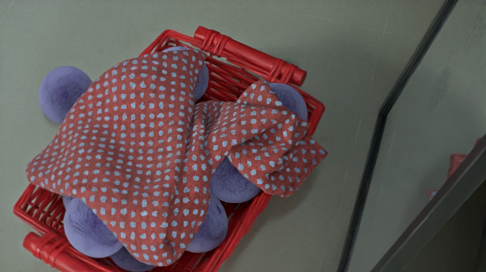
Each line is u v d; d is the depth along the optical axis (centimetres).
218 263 108.5
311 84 136.5
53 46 141.3
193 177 109.5
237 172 114.1
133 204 106.0
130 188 107.7
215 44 126.9
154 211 105.8
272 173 113.8
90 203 105.8
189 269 118.1
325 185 126.7
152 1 146.3
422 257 120.2
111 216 105.4
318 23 143.3
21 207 113.1
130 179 108.7
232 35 142.0
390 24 143.1
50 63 139.4
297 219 123.7
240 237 110.5
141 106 115.9
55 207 118.7
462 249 120.7
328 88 136.1
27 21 144.3
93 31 142.9
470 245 121.1
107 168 109.0
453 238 121.7
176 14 144.6
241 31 142.5
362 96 135.2
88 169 108.9
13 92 136.3
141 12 145.0
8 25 143.9
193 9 145.2
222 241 115.8
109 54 140.2
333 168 128.2
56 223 118.9
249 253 120.9
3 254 120.9
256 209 112.4
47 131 132.2
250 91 117.7
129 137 114.6
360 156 129.3
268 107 116.0
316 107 121.3
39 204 116.6
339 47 140.5
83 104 118.9
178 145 112.3
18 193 126.3
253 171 111.4
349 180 127.1
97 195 106.0
